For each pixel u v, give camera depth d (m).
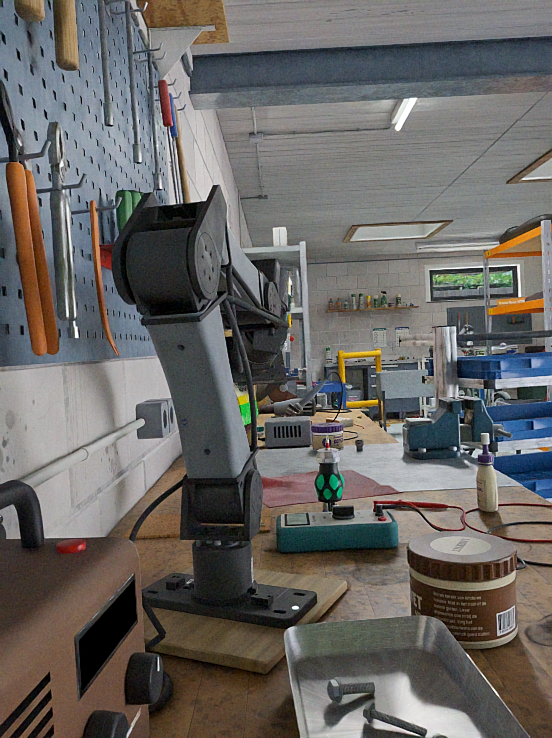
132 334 1.184
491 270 9.963
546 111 3.855
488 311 4.481
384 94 2.476
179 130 1.597
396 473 1.375
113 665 0.373
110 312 1.036
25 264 0.577
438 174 5.211
